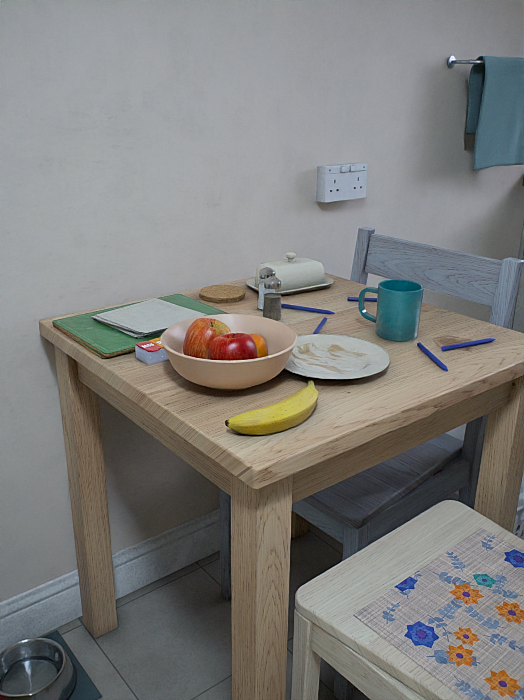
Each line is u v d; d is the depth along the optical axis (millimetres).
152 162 1411
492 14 1934
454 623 997
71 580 1579
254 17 1461
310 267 1514
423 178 1955
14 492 1435
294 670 1090
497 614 1015
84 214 1352
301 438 897
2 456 1394
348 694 1393
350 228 1830
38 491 1470
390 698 934
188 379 1011
